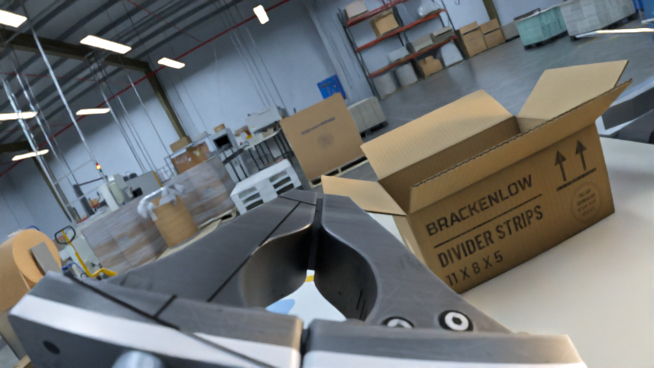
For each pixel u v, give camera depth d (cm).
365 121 784.4
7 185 1830.5
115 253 540.7
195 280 6.7
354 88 1831.6
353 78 1819.8
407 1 1736.0
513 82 604.1
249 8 1723.3
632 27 582.8
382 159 66.5
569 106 48.5
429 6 1644.5
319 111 523.9
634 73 334.8
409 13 1750.4
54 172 1879.3
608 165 56.8
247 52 1773.8
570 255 42.3
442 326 6.3
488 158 35.4
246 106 1836.2
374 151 68.6
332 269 9.4
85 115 1723.4
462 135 63.2
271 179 560.3
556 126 35.4
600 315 31.8
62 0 872.4
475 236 44.7
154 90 1727.9
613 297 32.8
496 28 1684.8
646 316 28.4
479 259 45.5
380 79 1723.6
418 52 1688.3
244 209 523.7
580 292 36.0
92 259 736.2
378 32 1684.8
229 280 6.9
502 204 43.8
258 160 1671.3
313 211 10.1
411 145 66.1
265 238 8.5
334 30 1761.8
